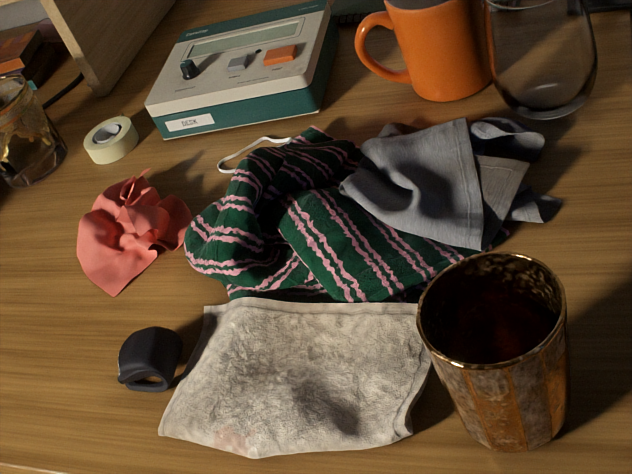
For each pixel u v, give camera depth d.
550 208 0.558
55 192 0.798
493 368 0.362
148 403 0.552
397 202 0.587
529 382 0.374
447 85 0.672
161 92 0.770
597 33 0.691
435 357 0.381
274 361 0.533
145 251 0.674
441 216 0.556
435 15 0.624
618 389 0.442
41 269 0.710
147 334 0.552
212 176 0.724
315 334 0.538
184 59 0.805
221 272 0.572
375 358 0.509
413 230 0.556
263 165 0.605
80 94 0.942
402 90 0.724
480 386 0.376
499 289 0.428
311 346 0.534
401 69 0.707
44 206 0.786
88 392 0.579
